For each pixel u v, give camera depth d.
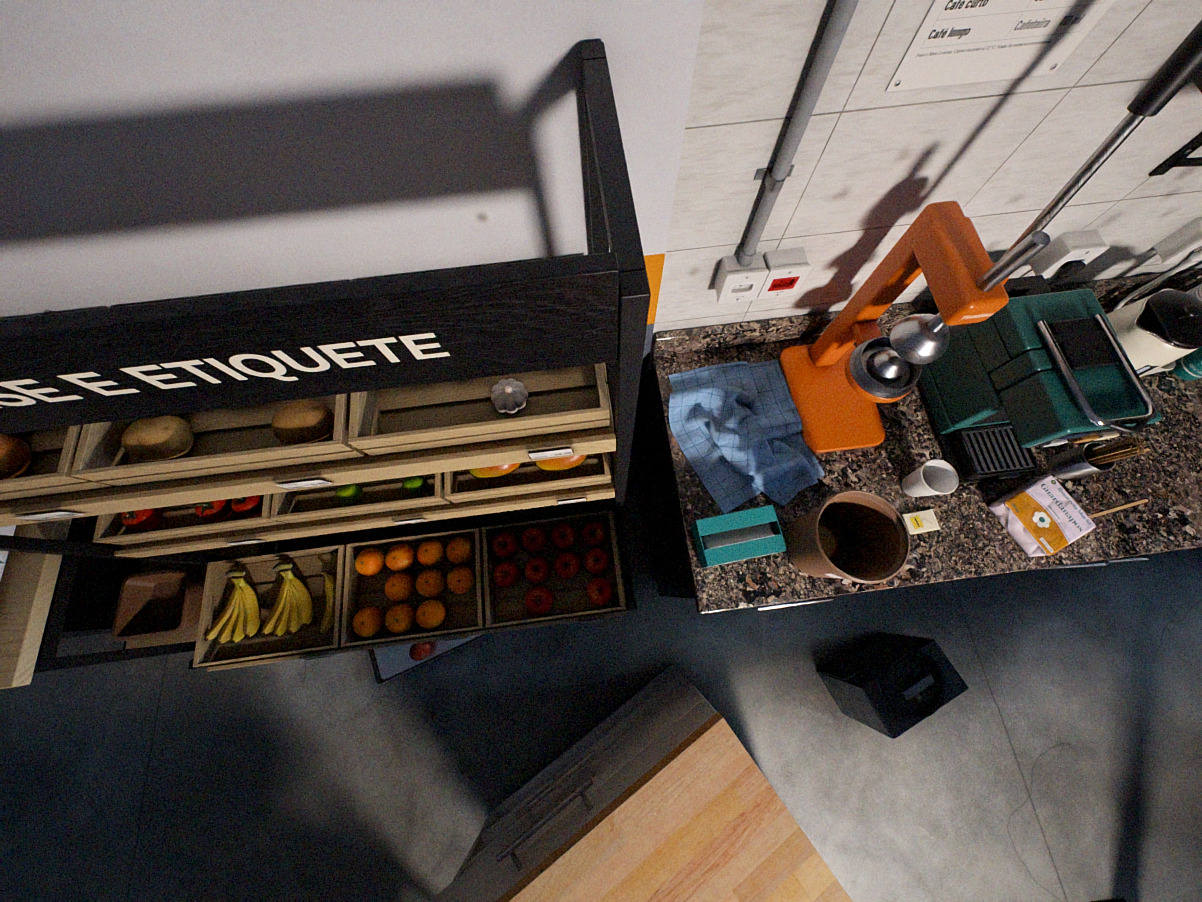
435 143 0.509
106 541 0.934
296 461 0.641
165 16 0.380
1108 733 1.541
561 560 1.167
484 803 1.500
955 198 0.691
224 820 1.495
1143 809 1.473
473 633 1.170
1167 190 0.734
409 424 0.668
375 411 0.664
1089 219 0.777
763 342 1.002
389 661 1.639
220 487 0.637
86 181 0.501
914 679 1.332
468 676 1.621
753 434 0.907
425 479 0.984
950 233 0.589
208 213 0.557
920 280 0.887
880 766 1.519
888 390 0.744
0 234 0.549
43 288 0.635
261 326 0.319
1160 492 0.892
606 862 0.694
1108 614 1.659
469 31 0.415
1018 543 0.856
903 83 0.509
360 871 1.447
